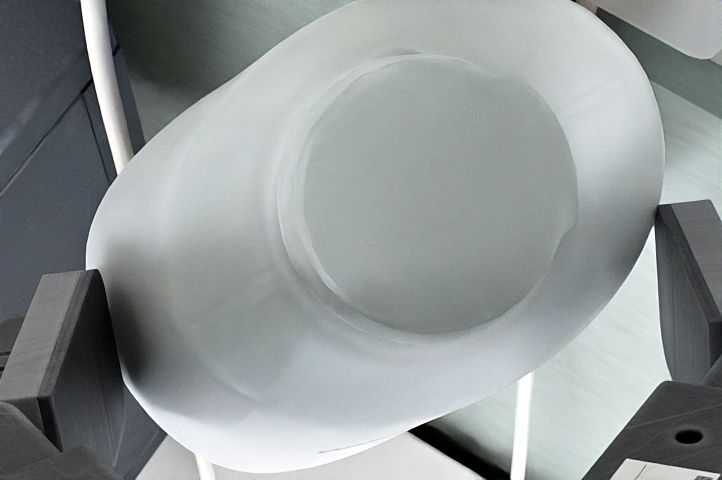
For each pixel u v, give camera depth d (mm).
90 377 203
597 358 586
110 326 219
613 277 206
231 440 215
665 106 429
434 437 767
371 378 197
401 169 173
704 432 147
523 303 195
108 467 154
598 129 204
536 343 203
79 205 514
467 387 201
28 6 466
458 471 722
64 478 153
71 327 197
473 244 173
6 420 175
